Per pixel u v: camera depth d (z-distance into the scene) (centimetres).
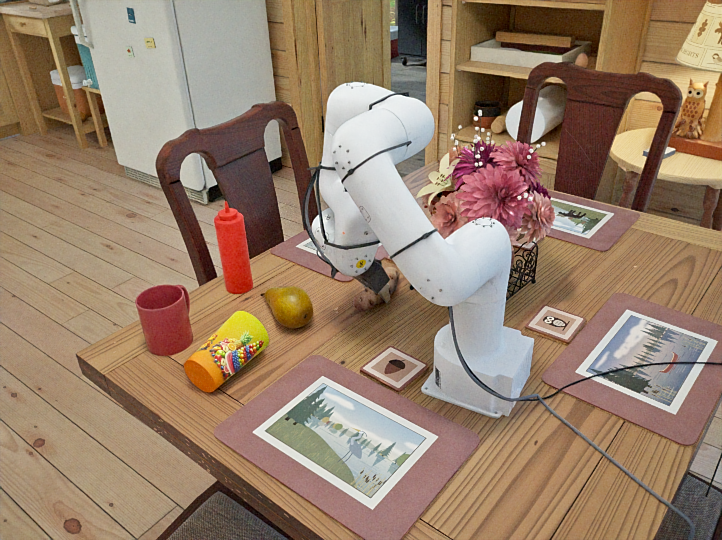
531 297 118.9
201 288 125.7
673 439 86.3
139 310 103.3
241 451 87.2
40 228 325.5
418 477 82.2
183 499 173.4
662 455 84.6
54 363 227.6
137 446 191.1
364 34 390.5
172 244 304.9
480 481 82.0
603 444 86.7
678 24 225.0
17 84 446.7
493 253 81.4
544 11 249.4
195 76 310.4
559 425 90.1
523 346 94.1
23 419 203.0
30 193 366.6
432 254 75.8
